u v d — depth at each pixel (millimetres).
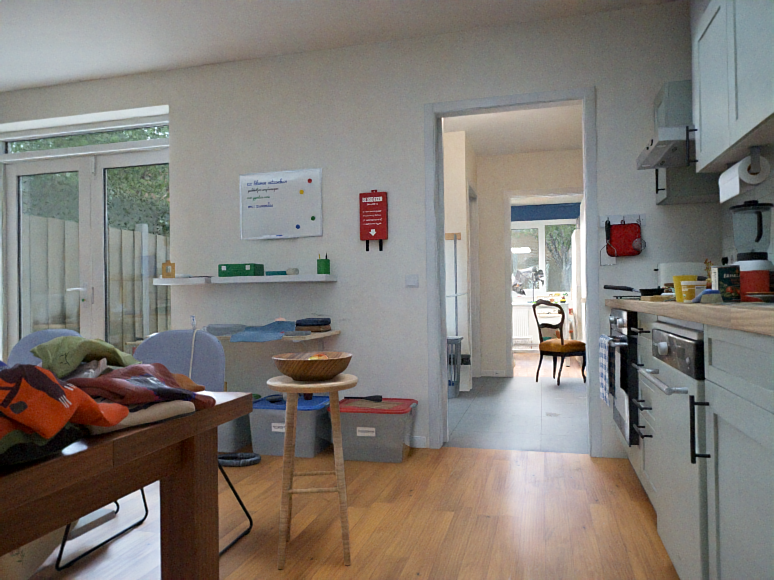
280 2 3219
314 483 2971
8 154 4733
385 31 3591
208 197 4044
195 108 4075
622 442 3044
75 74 4193
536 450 3534
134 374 1019
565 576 1951
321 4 3248
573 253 8048
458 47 3598
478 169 6845
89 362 1105
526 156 6703
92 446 768
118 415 817
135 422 869
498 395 5493
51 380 716
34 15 3322
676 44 3278
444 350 3729
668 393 1564
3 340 4772
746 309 1031
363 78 3756
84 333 4601
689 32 3261
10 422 677
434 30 3588
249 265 3755
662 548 2153
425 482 2959
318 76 3837
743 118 1852
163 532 1092
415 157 3664
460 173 5796
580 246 7571
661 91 3087
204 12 3318
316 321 3556
